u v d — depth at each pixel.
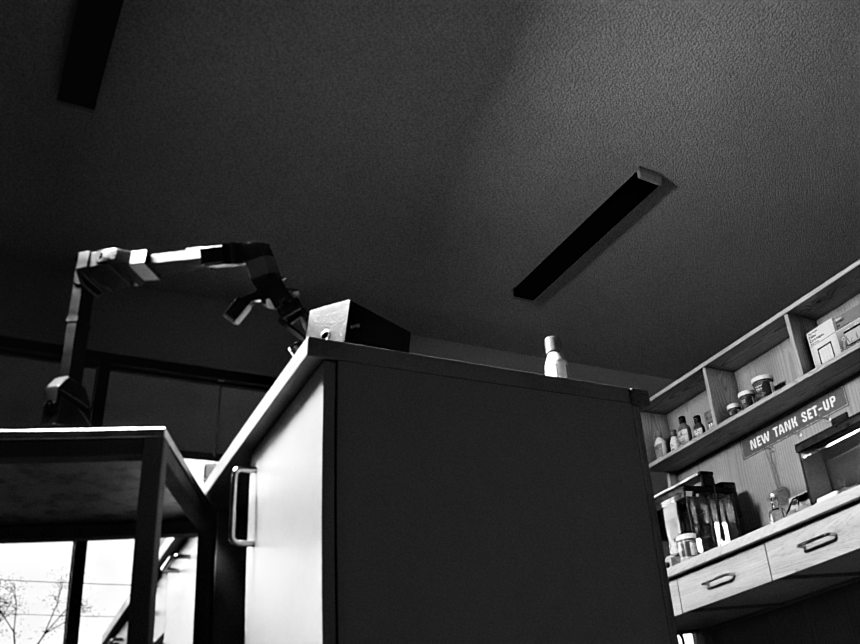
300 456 1.168
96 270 1.489
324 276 4.216
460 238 4.158
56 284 3.682
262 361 4.217
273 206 3.661
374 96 3.213
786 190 4.322
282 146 3.345
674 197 4.195
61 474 1.261
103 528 1.481
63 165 3.157
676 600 2.857
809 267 5.089
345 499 1.082
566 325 5.165
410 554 1.105
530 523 1.253
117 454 1.170
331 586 1.016
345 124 3.313
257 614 1.216
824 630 3.026
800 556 2.482
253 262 1.527
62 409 1.344
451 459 1.218
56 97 2.856
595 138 3.691
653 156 3.879
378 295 4.470
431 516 1.153
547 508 1.287
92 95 2.815
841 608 2.989
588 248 4.339
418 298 4.574
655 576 1.358
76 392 1.398
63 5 2.537
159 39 2.752
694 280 4.968
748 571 2.629
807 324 3.297
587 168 3.865
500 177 3.802
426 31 2.987
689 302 5.198
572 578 1.254
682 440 3.625
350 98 3.196
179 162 3.295
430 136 3.476
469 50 3.108
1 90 2.763
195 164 3.325
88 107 2.862
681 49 3.314
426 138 3.482
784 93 3.659
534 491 1.286
